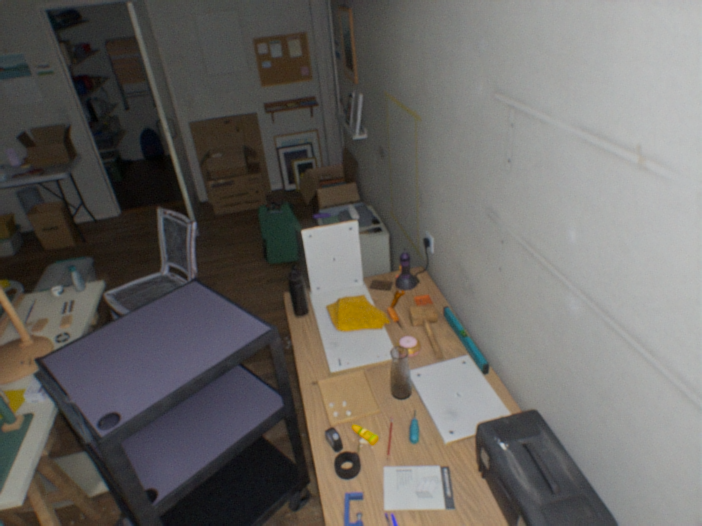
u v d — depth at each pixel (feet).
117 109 22.244
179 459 5.968
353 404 6.052
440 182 7.155
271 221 13.313
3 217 16.033
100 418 4.935
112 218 17.815
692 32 2.751
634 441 3.939
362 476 5.216
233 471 7.591
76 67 21.084
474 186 6.017
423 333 7.077
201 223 16.775
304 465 7.236
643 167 3.294
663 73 2.993
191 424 6.418
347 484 5.152
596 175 3.774
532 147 4.579
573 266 4.301
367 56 9.874
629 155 3.398
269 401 6.635
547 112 4.242
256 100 17.027
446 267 7.614
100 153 21.310
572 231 4.215
